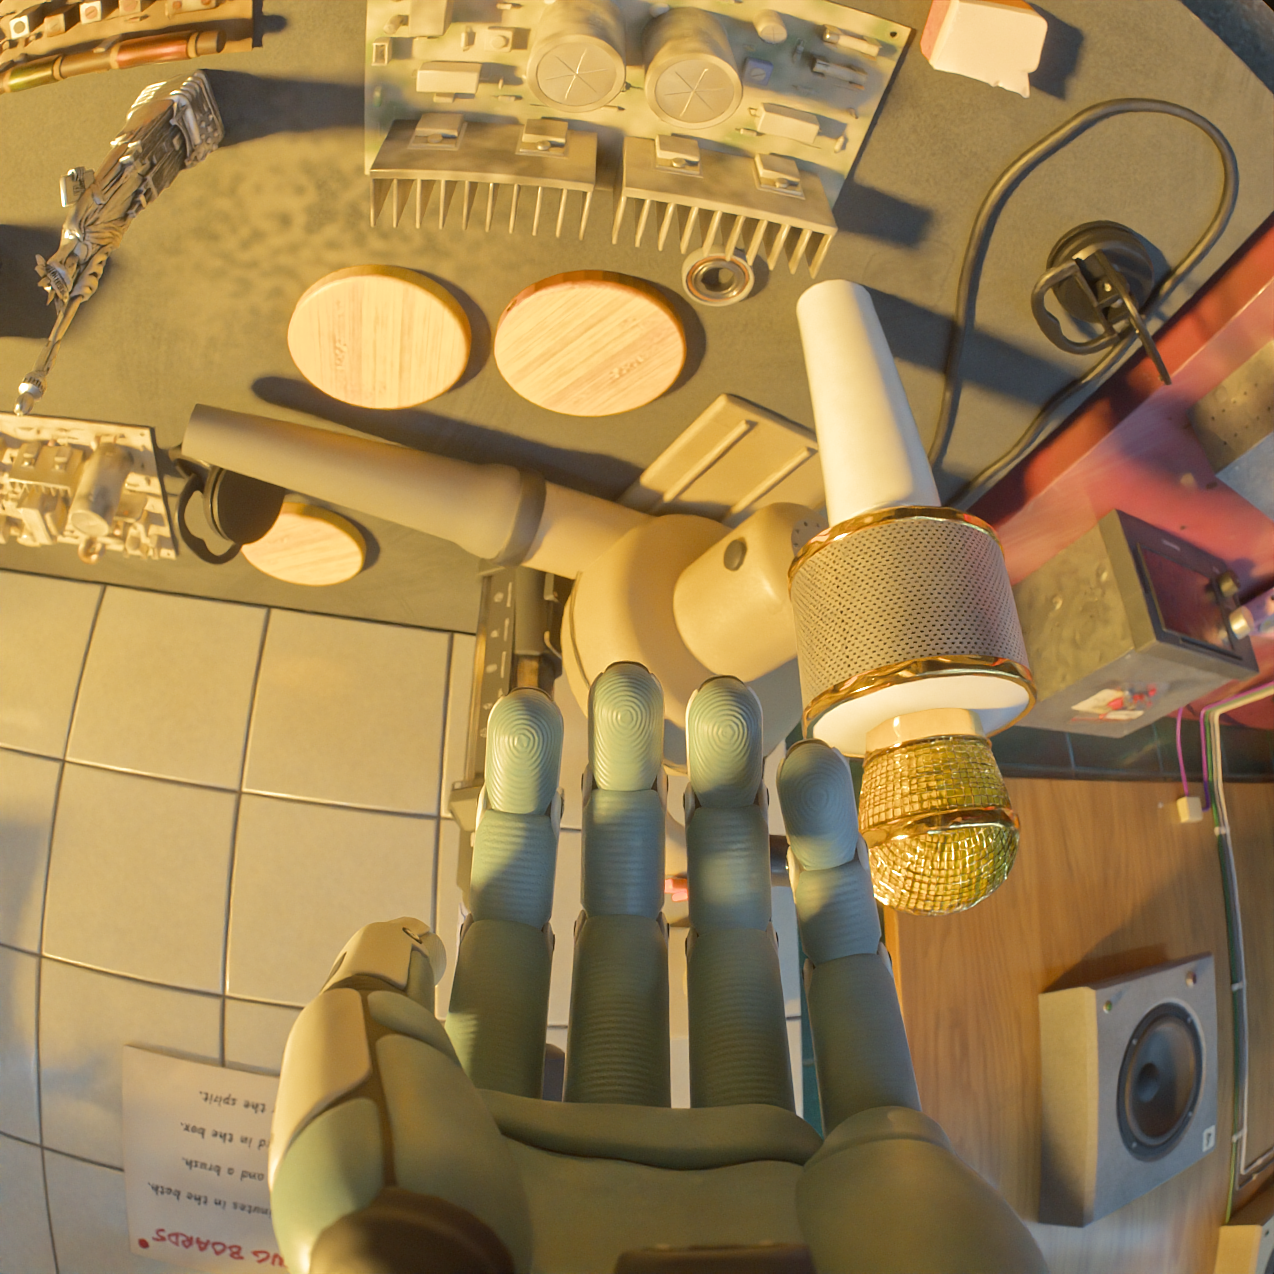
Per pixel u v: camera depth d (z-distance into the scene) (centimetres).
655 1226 6.7
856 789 70.4
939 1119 56.7
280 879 51.4
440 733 60.0
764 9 20.8
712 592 39.8
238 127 23.8
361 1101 6.2
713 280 33.3
